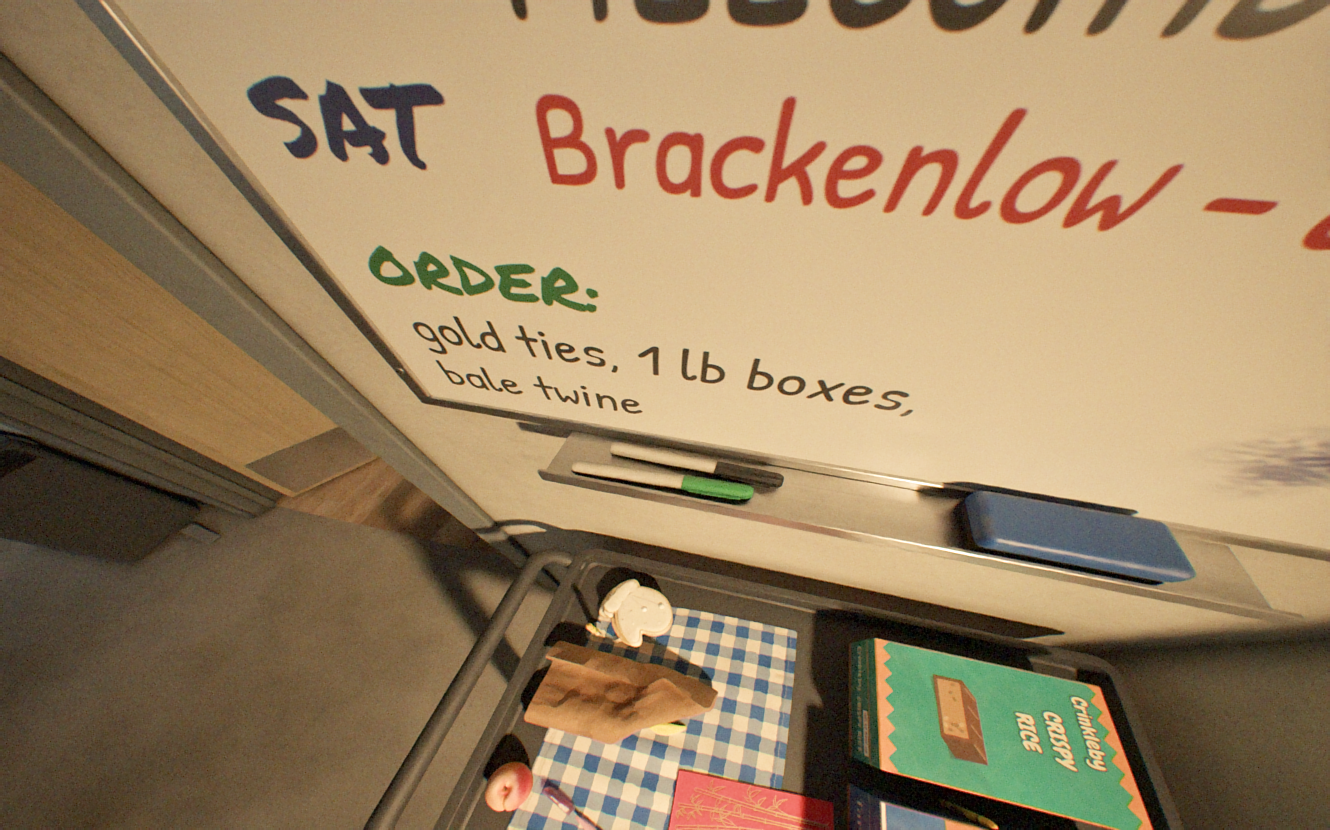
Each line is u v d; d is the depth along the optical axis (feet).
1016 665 1.861
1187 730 1.676
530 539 2.783
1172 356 0.601
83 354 3.112
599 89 0.475
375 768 3.345
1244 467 0.756
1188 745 1.660
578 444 1.144
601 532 2.244
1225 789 1.521
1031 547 0.854
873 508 1.011
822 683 1.798
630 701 1.679
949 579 1.696
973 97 0.412
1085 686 1.570
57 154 0.735
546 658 1.850
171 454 3.976
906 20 0.378
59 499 3.870
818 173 0.499
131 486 4.337
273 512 5.007
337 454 5.132
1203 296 0.523
